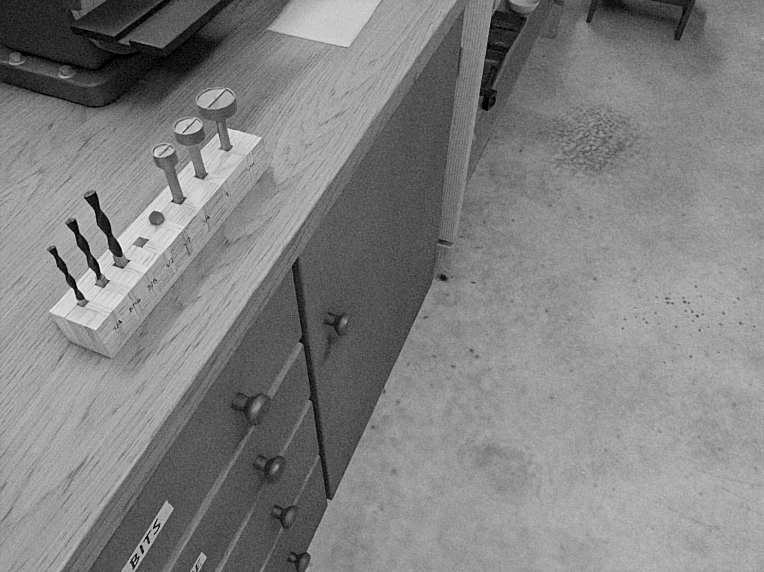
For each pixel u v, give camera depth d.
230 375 0.550
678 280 1.600
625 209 1.768
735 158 1.922
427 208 1.144
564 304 1.544
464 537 1.180
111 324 0.473
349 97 0.721
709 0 2.587
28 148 0.653
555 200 1.788
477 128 1.755
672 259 1.647
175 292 0.532
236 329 0.524
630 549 1.170
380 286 0.981
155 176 0.628
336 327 0.749
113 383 0.474
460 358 1.438
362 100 0.717
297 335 0.685
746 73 2.233
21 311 0.517
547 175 1.858
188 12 0.638
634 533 1.189
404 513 1.207
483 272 1.608
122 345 0.494
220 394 0.543
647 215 1.753
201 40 0.797
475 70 1.119
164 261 0.514
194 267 0.550
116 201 0.603
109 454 0.438
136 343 0.498
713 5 2.560
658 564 1.154
